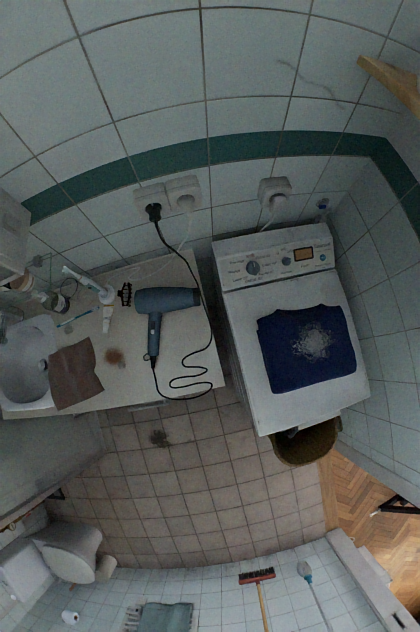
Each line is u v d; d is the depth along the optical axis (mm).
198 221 609
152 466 1391
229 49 181
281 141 372
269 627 541
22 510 555
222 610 735
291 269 684
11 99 150
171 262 751
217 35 158
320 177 497
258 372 641
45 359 826
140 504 1330
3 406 659
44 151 259
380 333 593
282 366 597
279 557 1147
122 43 144
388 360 571
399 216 409
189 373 684
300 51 181
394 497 1220
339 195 586
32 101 171
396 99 239
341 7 96
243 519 1292
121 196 435
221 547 1242
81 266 660
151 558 1220
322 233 662
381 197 444
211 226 649
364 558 817
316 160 434
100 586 929
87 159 313
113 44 142
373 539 1163
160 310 665
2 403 661
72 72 159
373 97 247
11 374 756
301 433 1221
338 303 671
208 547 1244
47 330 709
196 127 314
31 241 458
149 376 685
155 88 225
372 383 667
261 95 264
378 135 344
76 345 704
